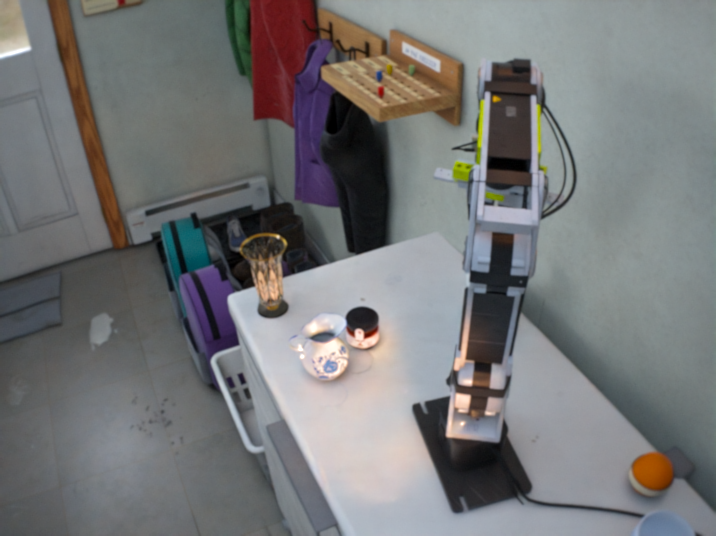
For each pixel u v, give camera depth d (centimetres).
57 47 221.4
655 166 86.6
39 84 227.4
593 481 87.5
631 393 107.0
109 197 269.8
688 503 82.7
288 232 243.1
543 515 83.7
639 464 82.8
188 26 242.0
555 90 102.0
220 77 262.1
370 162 170.6
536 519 83.3
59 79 230.3
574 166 82.5
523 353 109.4
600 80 91.2
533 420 97.4
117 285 265.3
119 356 230.4
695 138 77.7
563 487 87.1
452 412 85.1
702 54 71.6
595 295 109.4
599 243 104.2
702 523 79.7
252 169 296.8
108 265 277.4
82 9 217.9
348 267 130.9
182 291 205.1
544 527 82.1
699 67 72.9
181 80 254.9
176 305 233.0
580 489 86.6
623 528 80.7
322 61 175.6
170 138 268.6
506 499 86.0
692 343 89.5
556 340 125.3
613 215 98.8
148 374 222.8
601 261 105.1
